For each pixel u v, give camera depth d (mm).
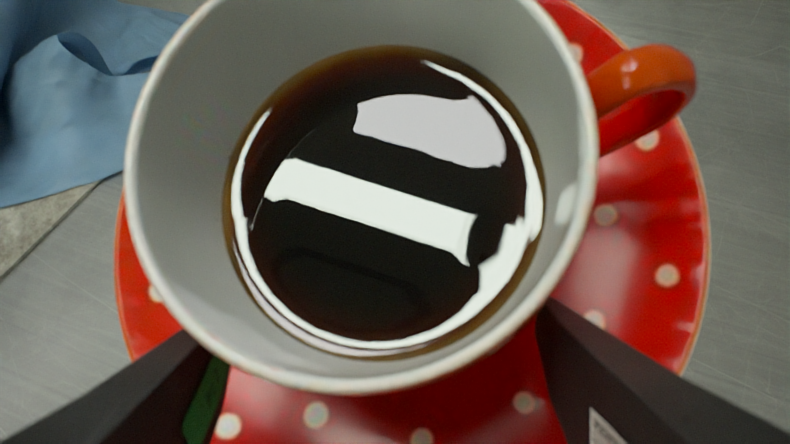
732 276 312
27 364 289
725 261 318
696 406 82
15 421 271
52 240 341
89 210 355
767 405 266
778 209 341
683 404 83
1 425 270
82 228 346
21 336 300
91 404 84
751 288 306
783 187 352
